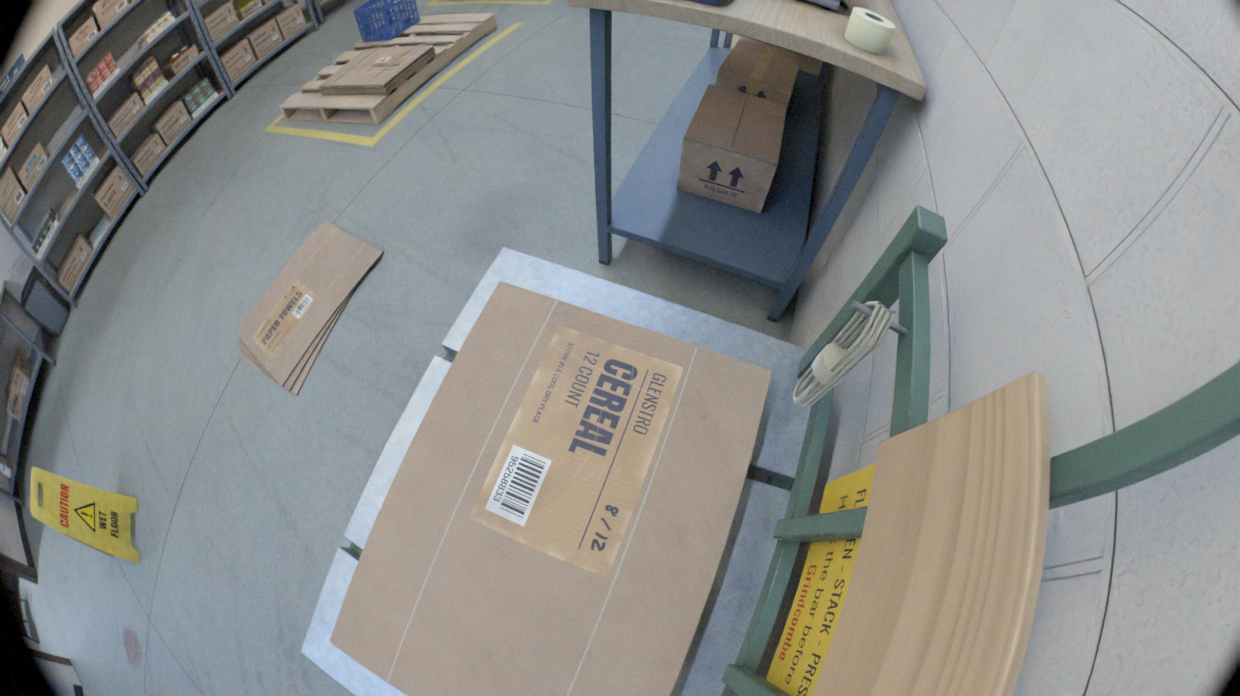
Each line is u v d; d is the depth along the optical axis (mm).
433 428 548
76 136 897
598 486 525
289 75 2349
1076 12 172
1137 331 139
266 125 1975
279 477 1014
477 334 621
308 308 1289
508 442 546
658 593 463
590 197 1593
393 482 507
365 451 1092
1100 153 181
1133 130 136
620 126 1824
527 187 1612
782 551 439
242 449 1034
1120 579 93
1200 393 59
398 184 1623
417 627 415
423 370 1230
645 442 556
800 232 1292
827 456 669
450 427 551
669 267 1447
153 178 1853
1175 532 66
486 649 413
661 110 1903
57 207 909
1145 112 118
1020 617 109
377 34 2167
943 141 516
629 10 653
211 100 2114
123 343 1150
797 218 1321
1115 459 102
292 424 1104
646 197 1328
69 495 422
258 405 1118
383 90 1775
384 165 1689
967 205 422
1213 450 56
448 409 563
